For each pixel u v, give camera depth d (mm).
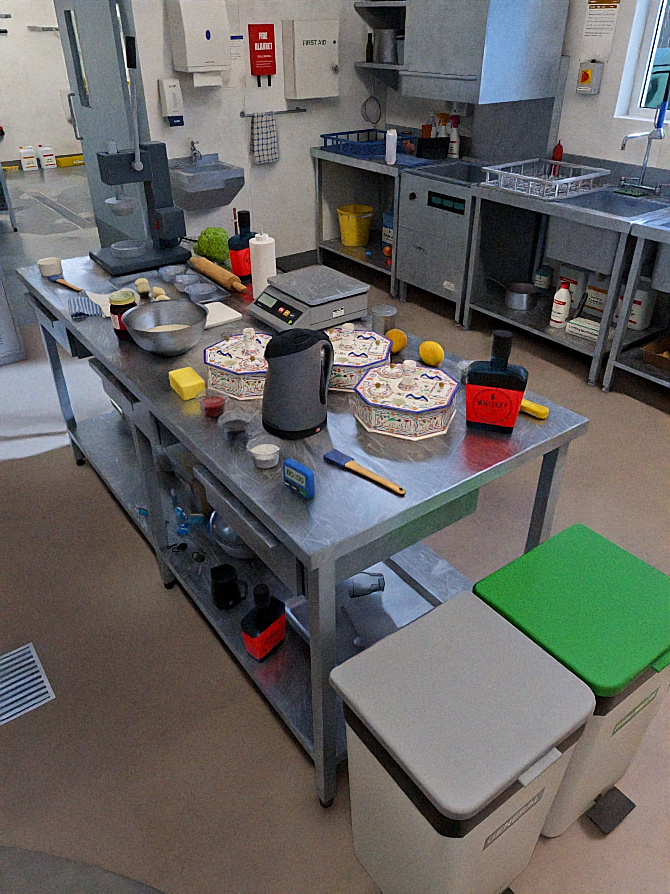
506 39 3516
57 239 6093
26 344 4140
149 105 4166
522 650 1352
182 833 1656
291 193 5028
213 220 4753
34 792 1746
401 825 1283
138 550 2535
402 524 1306
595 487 2853
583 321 3755
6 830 1665
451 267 4184
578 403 3469
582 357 3932
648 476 2919
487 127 4367
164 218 2454
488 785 1116
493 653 1346
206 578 2124
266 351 1450
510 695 1263
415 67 3870
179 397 1675
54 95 8768
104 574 2427
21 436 3231
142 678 2045
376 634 1897
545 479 1657
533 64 3703
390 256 4992
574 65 3853
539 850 1617
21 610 2282
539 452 1500
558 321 3812
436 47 3702
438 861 1207
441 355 1785
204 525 2345
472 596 1478
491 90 3608
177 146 4378
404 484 1359
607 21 3618
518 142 4214
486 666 1319
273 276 2113
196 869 1586
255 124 4538
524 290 4190
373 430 1528
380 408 1490
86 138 5068
